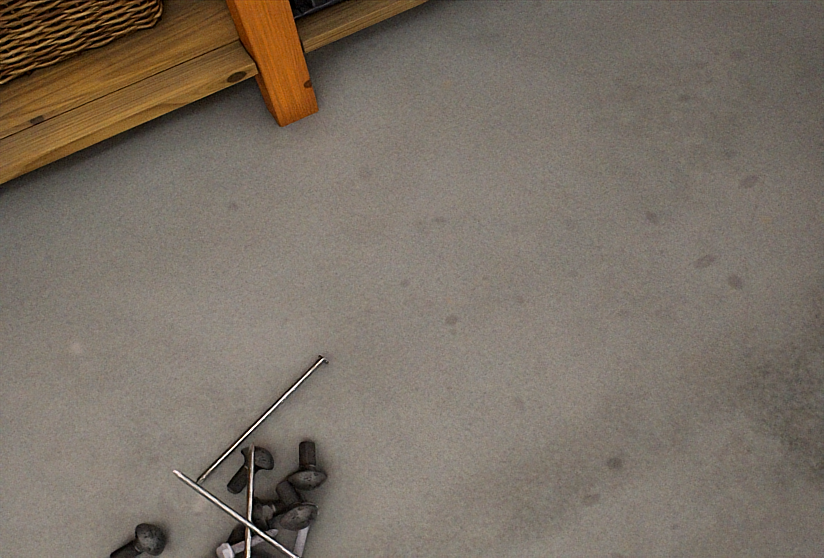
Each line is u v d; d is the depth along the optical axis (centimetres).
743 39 87.4
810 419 71.6
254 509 67.2
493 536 68.5
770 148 82.2
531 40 88.1
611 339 74.9
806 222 79.0
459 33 88.7
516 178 81.6
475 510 69.4
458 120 84.4
